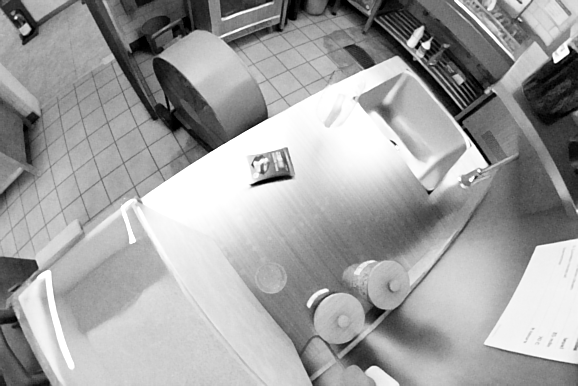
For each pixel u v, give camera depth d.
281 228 0.607
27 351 0.199
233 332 0.200
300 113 0.714
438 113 0.860
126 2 1.251
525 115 0.277
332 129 0.715
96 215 1.274
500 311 0.271
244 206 0.608
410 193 0.697
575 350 0.118
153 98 1.573
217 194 0.605
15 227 1.087
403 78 0.890
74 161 1.334
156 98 1.577
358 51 2.027
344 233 0.629
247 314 0.316
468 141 0.812
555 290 0.204
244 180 0.628
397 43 2.182
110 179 1.357
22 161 1.047
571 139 0.294
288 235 0.605
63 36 1.620
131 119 1.499
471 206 0.660
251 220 0.601
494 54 1.231
